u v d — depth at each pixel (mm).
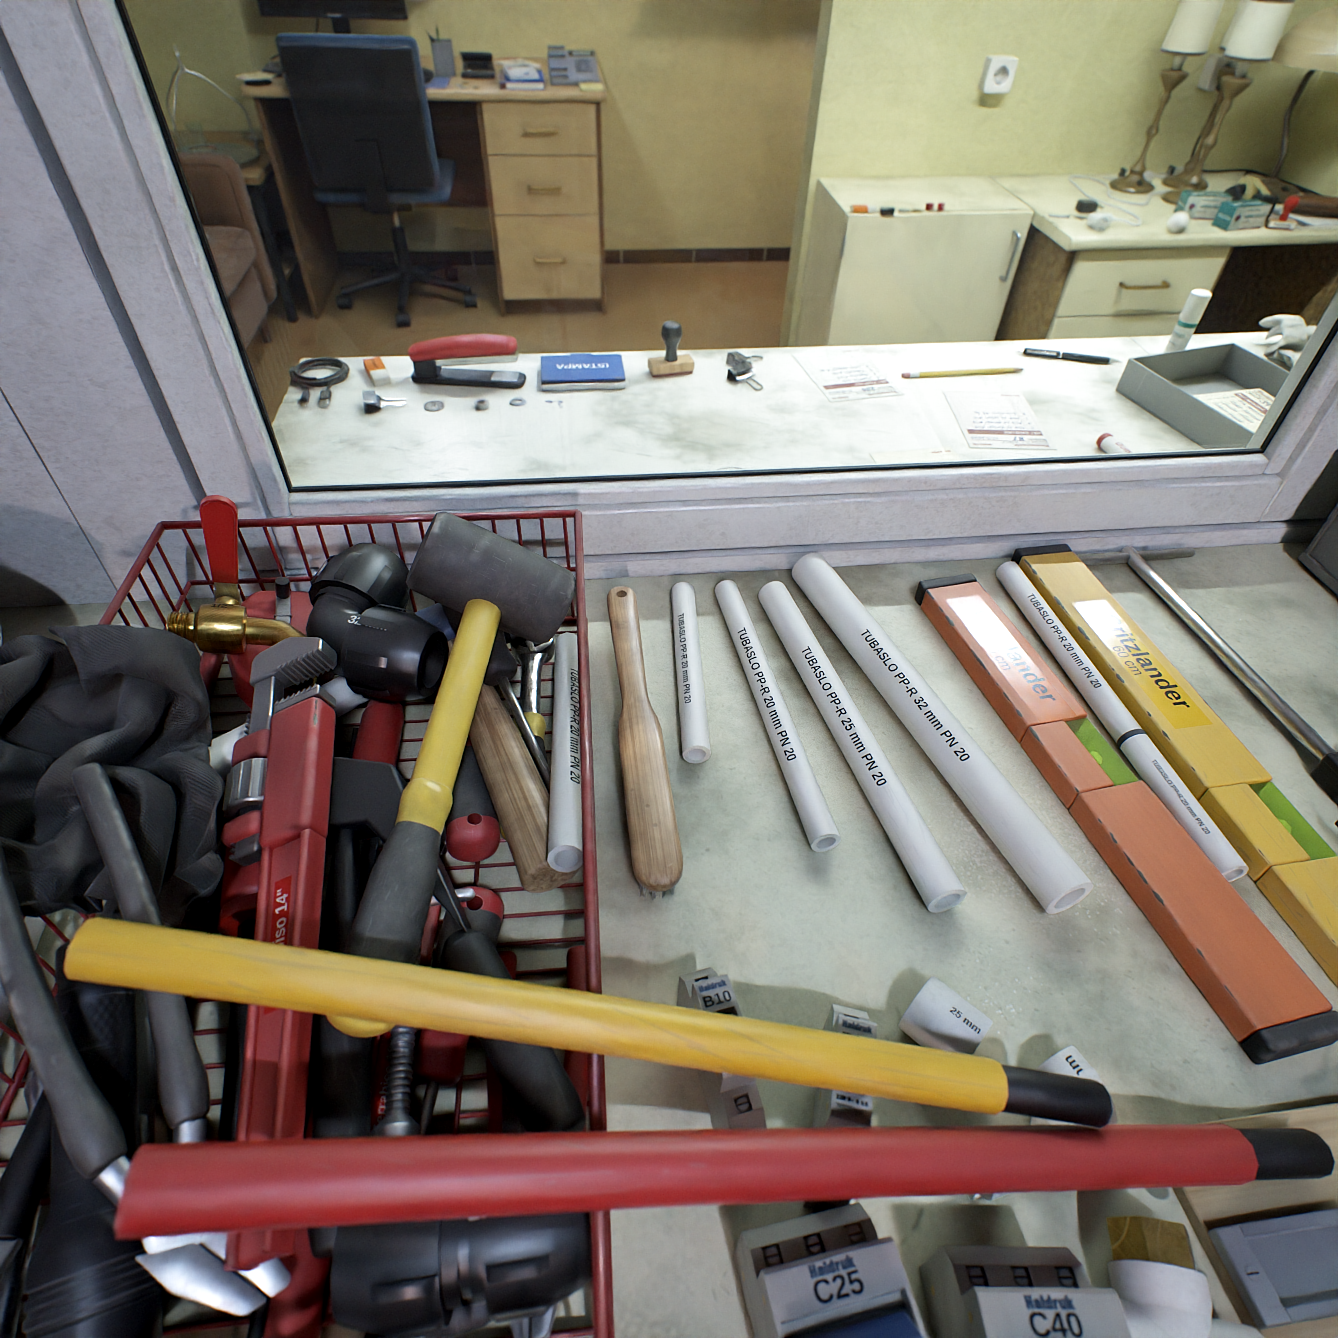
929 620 706
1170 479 754
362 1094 385
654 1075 440
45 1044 338
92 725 438
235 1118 393
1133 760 589
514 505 694
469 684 496
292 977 312
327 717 492
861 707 632
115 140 487
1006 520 753
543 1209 285
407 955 394
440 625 609
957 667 666
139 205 510
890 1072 346
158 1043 354
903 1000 472
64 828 403
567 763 503
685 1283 378
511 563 539
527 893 514
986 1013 468
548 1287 314
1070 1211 402
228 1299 326
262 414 630
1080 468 735
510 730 539
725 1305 373
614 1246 387
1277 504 776
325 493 678
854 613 662
